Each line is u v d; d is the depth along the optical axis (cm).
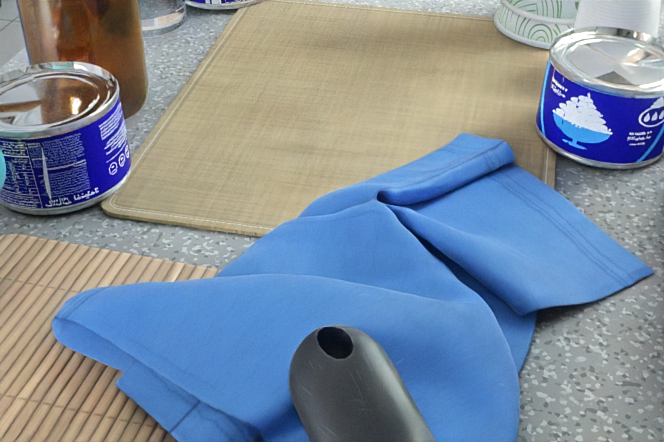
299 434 36.8
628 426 38.6
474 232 47.8
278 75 61.8
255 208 50.1
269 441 36.4
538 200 50.3
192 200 50.7
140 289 41.1
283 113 58.0
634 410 39.3
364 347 27.4
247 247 47.9
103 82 51.2
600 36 55.8
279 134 56.0
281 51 64.6
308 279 39.3
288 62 63.3
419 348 38.3
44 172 48.1
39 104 49.6
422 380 38.3
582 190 52.0
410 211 46.3
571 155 53.7
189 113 58.0
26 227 49.3
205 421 36.1
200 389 37.1
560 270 45.6
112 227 49.3
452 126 56.8
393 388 26.7
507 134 56.0
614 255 47.0
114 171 50.4
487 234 47.8
